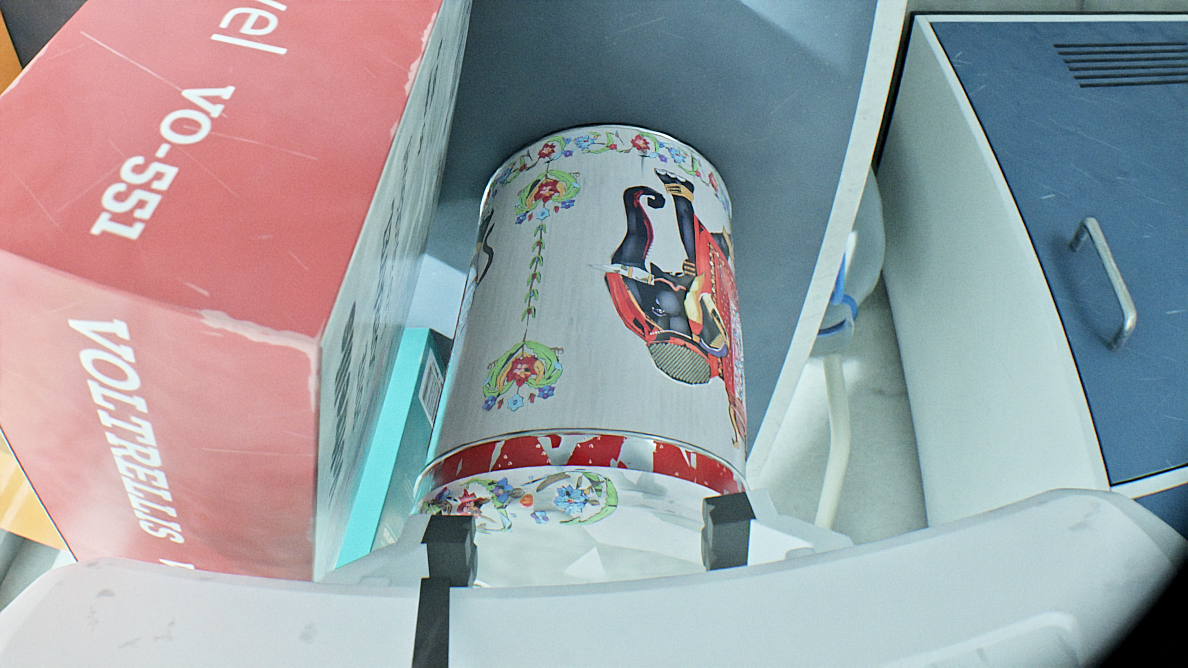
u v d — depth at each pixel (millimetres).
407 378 364
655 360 217
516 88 309
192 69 153
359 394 167
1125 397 352
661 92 297
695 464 191
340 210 128
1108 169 524
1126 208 483
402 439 336
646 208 269
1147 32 660
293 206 127
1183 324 376
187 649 105
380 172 136
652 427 198
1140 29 667
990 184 559
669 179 284
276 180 132
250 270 116
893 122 825
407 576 149
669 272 247
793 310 338
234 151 136
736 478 197
